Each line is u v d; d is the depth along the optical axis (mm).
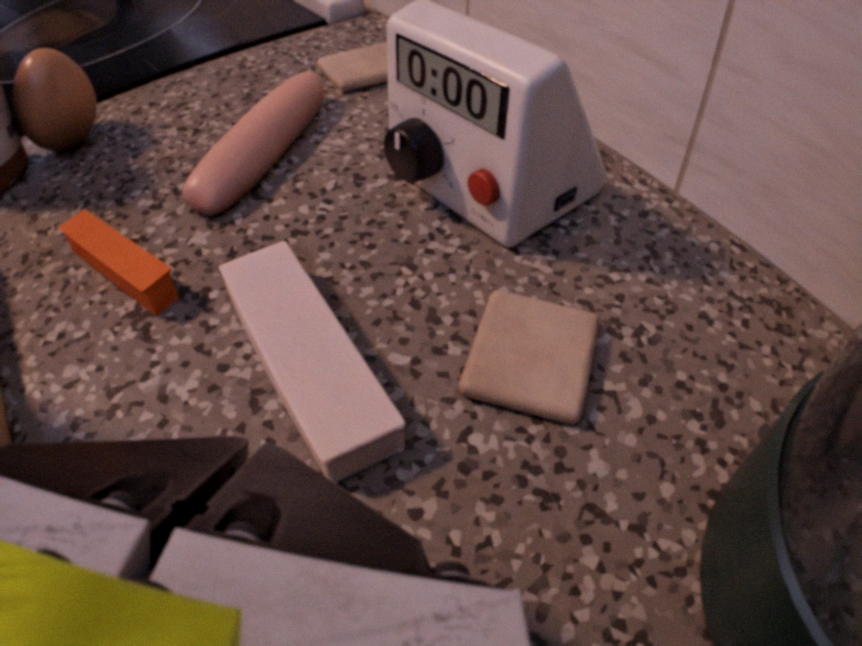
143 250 215
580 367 191
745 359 202
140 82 337
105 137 294
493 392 186
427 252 235
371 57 326
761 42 190
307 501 98
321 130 290
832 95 177
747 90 205
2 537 59
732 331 210
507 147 203
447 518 167
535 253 235
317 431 168
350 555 78
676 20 216
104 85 334
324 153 277
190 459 107
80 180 270
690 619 146
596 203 255
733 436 182
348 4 380
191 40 369
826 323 213
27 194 265
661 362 201
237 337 208
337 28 371
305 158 275
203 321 212
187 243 239
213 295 220
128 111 310
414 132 225
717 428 184
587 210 252
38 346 205
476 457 179
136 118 305
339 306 217
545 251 235
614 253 235
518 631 66
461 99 206
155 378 196
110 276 216
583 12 253
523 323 203
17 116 259
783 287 225
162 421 186
